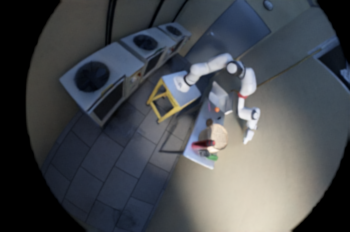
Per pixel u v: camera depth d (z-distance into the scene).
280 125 0.627
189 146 0.885
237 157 0.799
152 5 0.924
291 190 0.280
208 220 0.503
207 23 1.865
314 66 0.494
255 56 1.607
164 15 1.368
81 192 0.562
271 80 0.979
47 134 0.443
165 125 1.697
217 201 0.608
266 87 1.000
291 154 0.426
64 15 0.201
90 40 0.578
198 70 0.817
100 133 1.066
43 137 0.381
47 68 0.288
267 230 0.194
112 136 1.154
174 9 1.425
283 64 0.903
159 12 1.183
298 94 0.590
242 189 0.546
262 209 0.329
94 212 0.516
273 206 0.294
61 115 0.637
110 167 0.968
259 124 0.825
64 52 0.384
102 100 0.679
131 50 0.981
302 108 0.509
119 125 1.271
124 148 1.189
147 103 1.565
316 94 0.425
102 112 0.798
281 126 0.615
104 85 0.669
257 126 0.832
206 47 2.311
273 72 1.007
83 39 0.496
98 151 0.959
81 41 0.490
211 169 0.935
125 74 0.816
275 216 0.235
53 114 0.502
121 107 1.381
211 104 1.291
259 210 0.337
